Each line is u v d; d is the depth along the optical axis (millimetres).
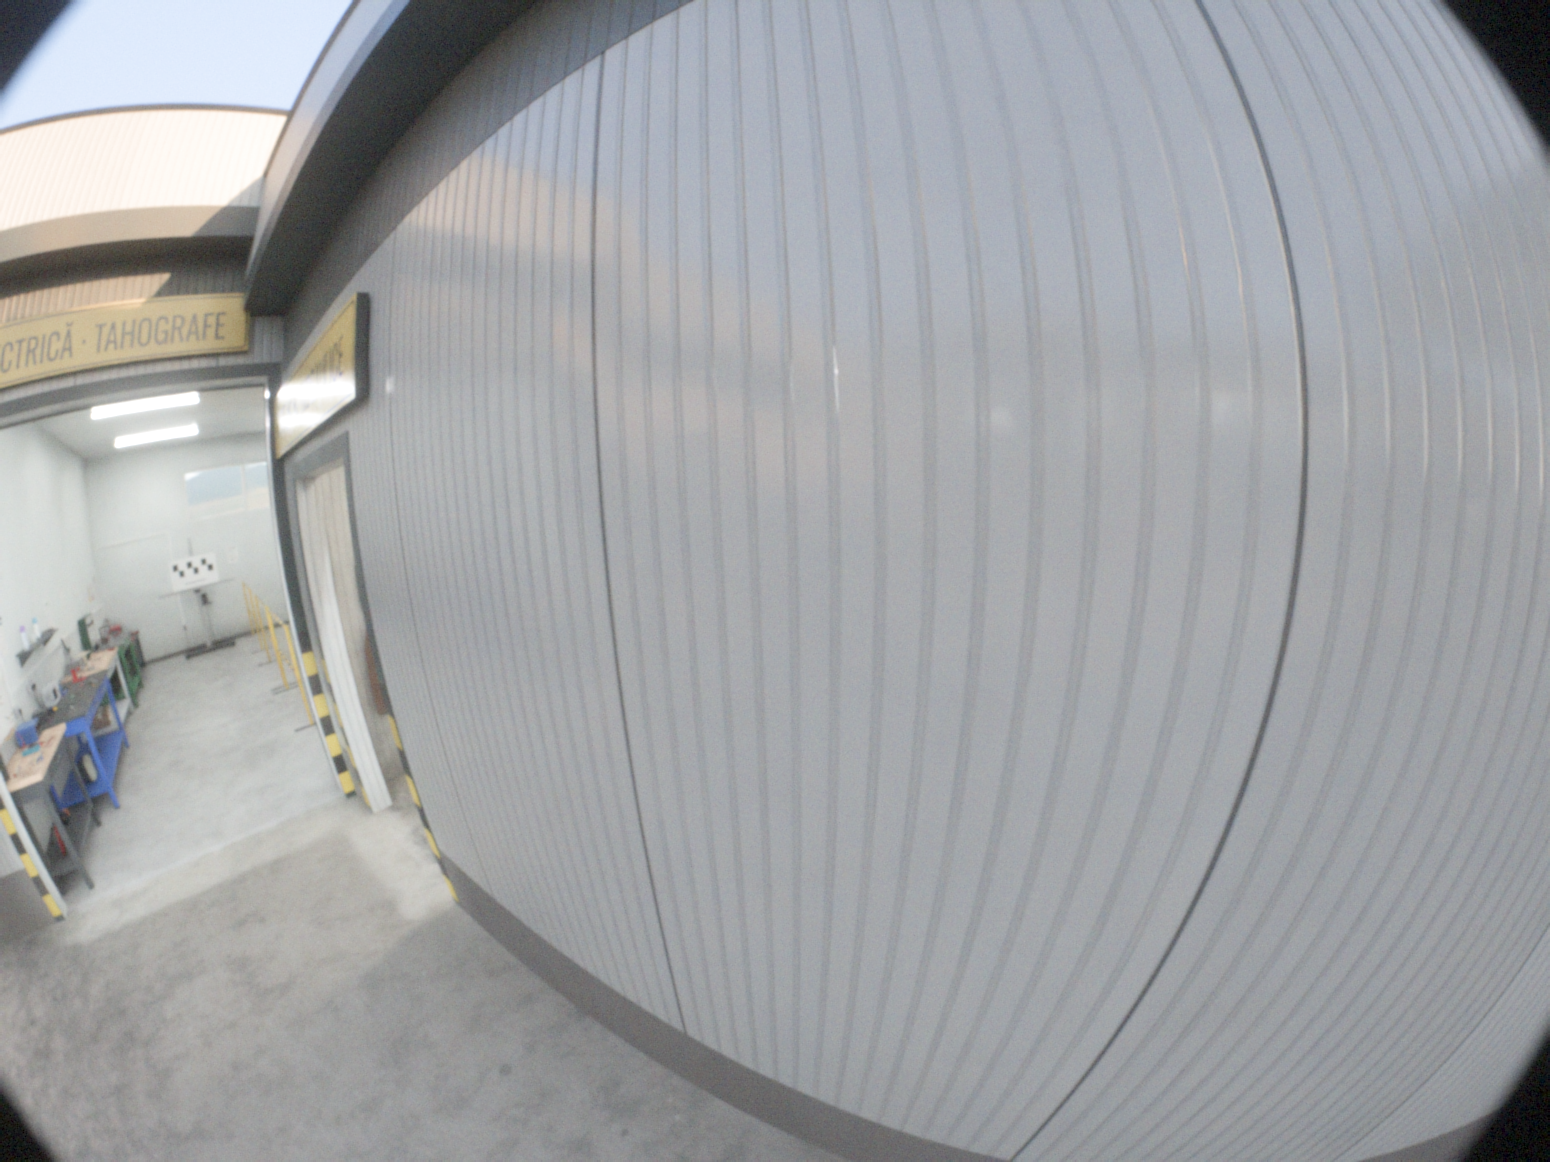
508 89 826
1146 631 495
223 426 5377
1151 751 510
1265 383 365
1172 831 504
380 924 1917
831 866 802
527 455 986
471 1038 1428
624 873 1144
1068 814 579
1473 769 226
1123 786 534
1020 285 485
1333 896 365
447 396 1128
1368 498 317
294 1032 1160
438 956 1810
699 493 778
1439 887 242
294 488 2328
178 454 5339
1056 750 576
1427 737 284
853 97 507
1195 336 397
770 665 777
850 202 556
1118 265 421
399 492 1385
